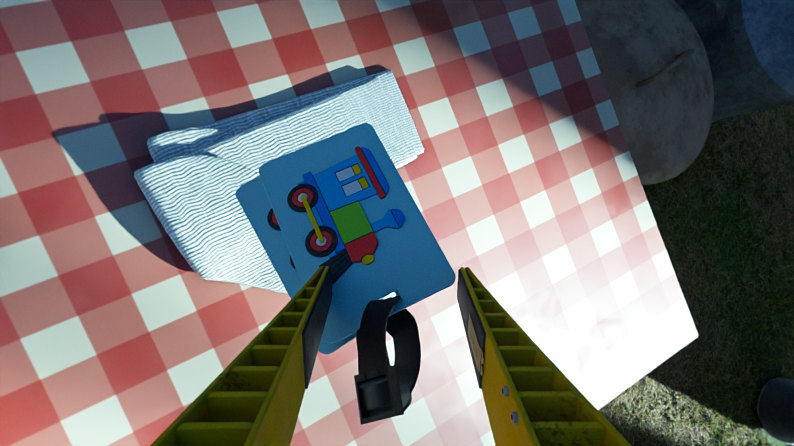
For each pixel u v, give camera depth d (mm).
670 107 813
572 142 405
